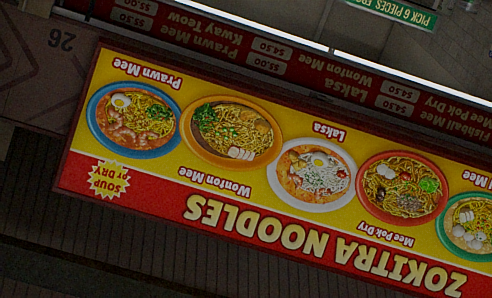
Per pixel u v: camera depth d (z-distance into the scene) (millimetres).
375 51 9298
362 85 5656
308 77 5610
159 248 5838
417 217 5632
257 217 5499
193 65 5422
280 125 5421
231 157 5416
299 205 5521
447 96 5712
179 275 5738
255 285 5896
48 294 5303
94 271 5144
